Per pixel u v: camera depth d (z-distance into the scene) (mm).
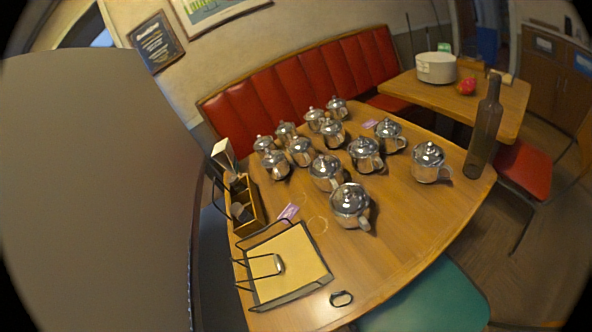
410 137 531
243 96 1129
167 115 909
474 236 693
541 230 374
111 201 325
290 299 302
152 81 843
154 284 316
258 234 471
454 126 844
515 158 475
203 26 892
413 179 417
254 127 1235
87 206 233
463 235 740
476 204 284
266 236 457
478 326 191
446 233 281
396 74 1460
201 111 1078
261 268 373
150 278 318
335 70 1270
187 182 823
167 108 941
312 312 272
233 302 754
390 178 451
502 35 2247
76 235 166
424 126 1390
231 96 1112
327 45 1181
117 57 511
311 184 547
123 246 294
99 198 284
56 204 138
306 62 1183
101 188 304
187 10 784
